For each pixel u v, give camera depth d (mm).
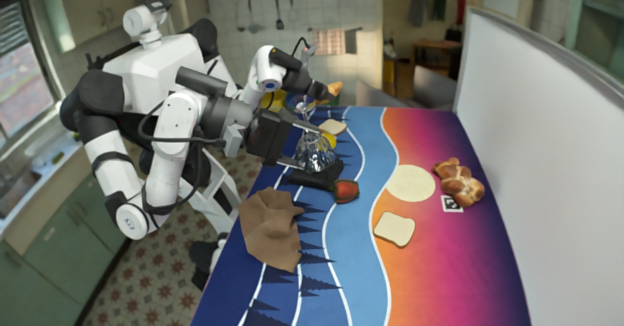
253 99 765
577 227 351
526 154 592
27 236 762
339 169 949
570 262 350
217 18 2334
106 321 1103
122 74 461
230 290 609
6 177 845
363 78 2483
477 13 834
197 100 403
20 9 837
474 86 986
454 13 3534
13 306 556
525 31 526
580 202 353
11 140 978
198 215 1869
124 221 413
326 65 2474
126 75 460
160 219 456
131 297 1277
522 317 442
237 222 798
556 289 372
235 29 2387
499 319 458
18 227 712
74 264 1061
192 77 402
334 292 595
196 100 402
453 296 539
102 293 1263
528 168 578
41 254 836
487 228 682
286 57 642
